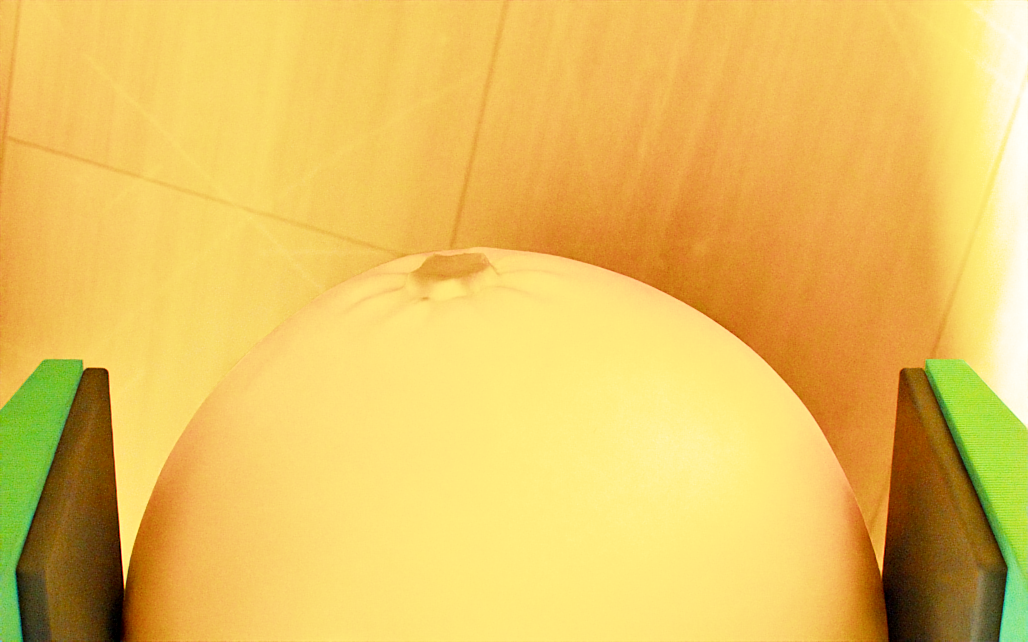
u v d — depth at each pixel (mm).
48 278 220
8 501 155
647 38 194
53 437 165
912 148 194
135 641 175
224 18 202
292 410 170
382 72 201
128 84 207
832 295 202
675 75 196
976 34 188
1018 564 149
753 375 177
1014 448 165
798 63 193
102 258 217
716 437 168
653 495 162
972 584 153
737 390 173
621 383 167
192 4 202
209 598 167
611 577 159
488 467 161
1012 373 202
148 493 229
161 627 171
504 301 172
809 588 167
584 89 198
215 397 181
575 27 195
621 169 201
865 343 204
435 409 164
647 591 159
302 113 205
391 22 199
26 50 208
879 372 205
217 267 215
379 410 166
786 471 171
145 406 224
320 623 160
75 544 162
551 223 205
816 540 170
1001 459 163
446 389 165
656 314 176
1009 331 200
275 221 211
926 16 188
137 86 207
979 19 187
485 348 168
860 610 173
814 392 207
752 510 166
